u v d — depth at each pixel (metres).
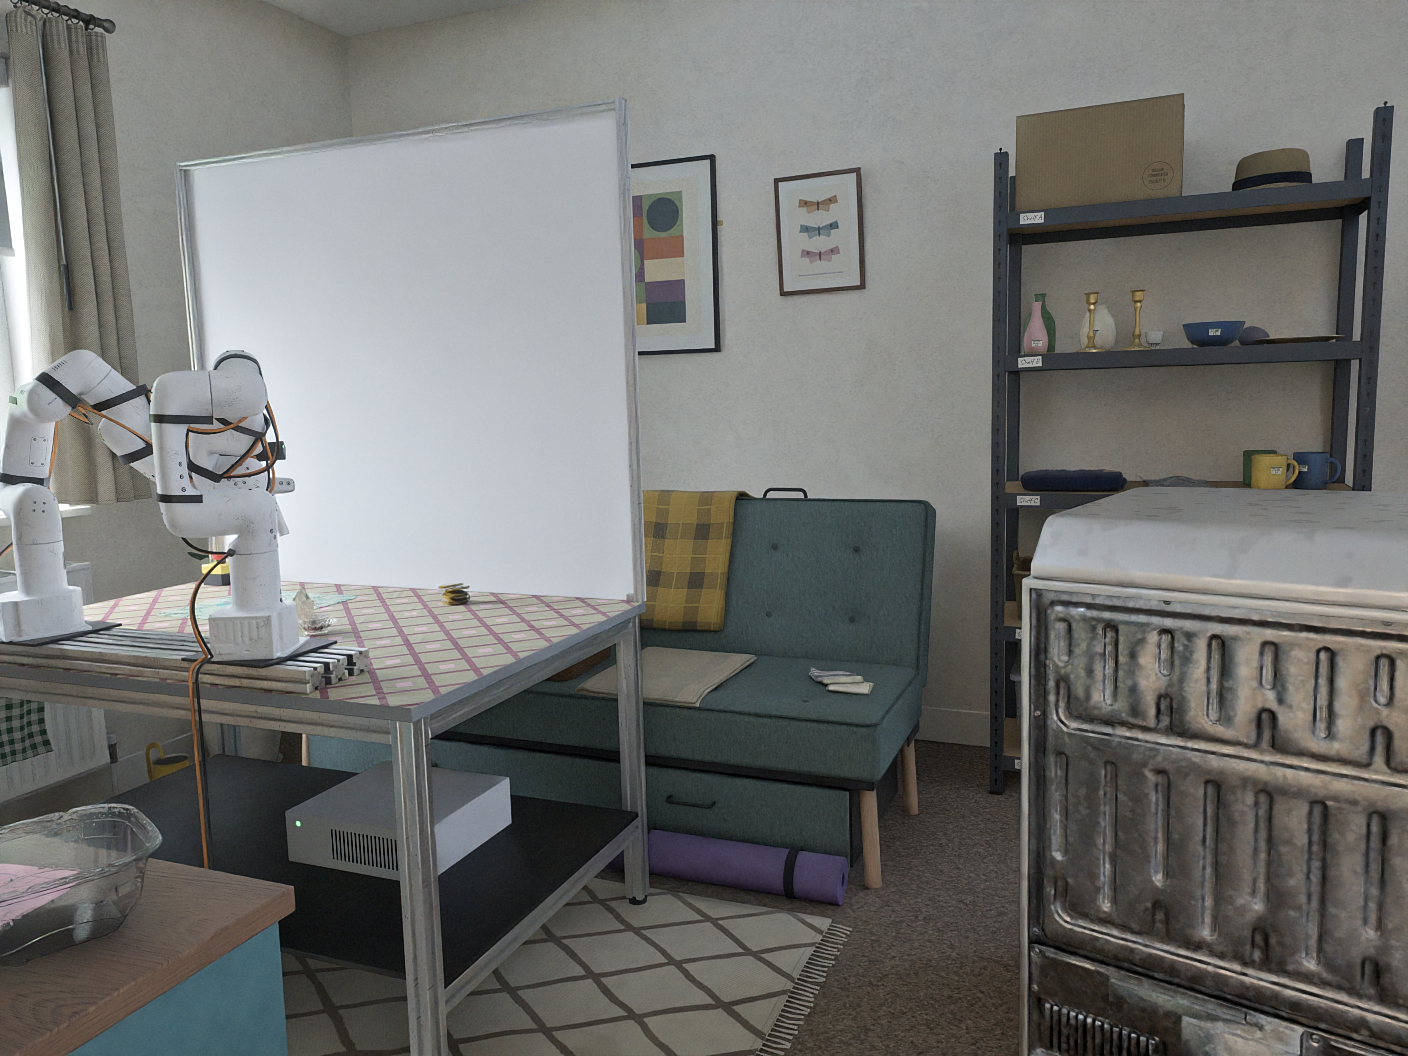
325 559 2.720
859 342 3.436
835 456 3.516
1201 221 2.986
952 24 3.205
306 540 2.736
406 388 2.554
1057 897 1.703
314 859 2.168
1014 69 3.153
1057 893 1.702
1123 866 1.622
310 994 2.108
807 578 2.995
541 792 2.794
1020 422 3.272
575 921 2.360
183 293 3.403
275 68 3.743
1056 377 3.214
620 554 2.385
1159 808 1.587
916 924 2.317
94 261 2.944
